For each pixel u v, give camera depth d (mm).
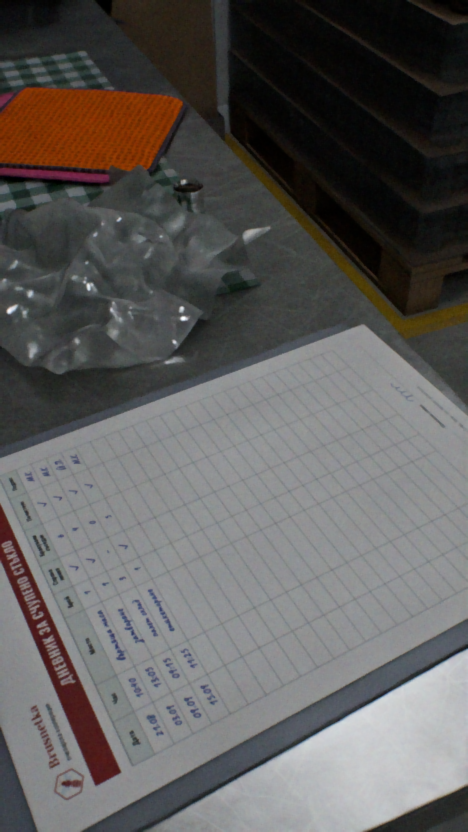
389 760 331
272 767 330
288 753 334
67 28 1001
